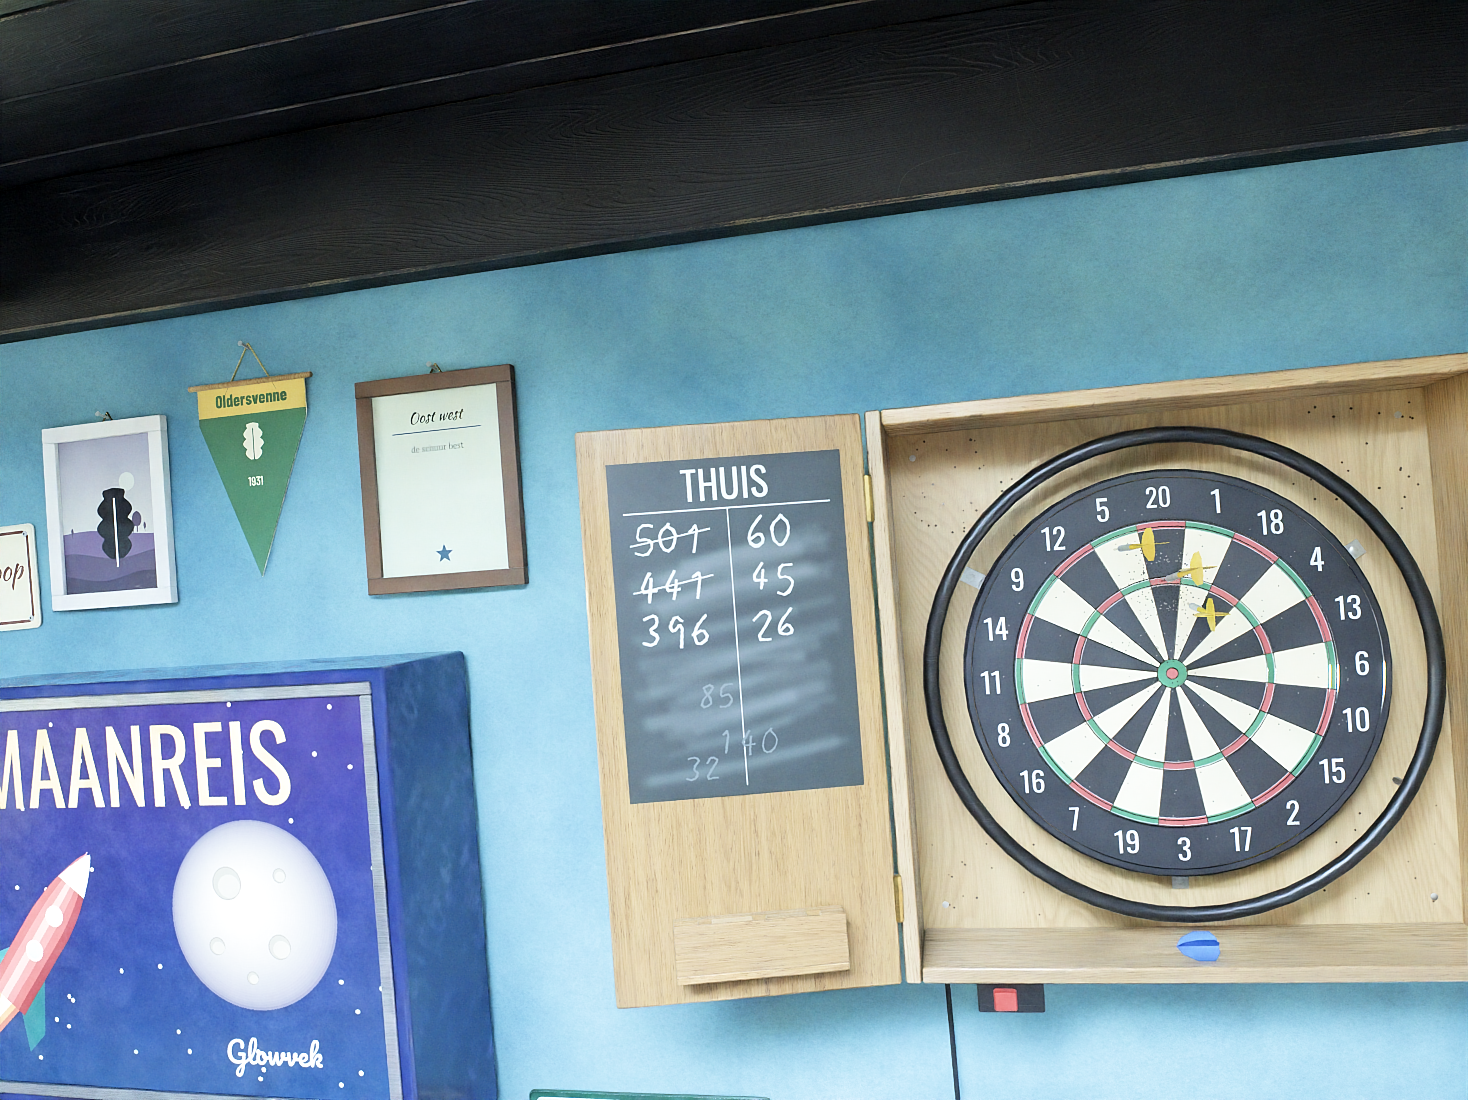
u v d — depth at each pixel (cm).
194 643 143.4
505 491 132.0
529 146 127.8
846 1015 125.0
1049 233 120.0
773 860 109.3
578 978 131.9
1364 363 101.1
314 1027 116.0
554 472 132.5
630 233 125.2
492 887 134.3
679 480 109.5
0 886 124.8
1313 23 109.6
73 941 122.6
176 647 144.0
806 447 110.2
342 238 133.1
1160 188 117.5
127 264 139.8
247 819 117.6
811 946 106.4
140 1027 120.7
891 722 110.5
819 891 109.4
